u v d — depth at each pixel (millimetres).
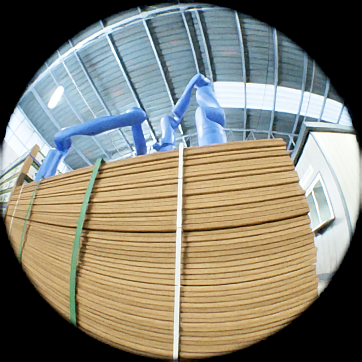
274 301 141
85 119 4599
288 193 222
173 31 2864
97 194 322
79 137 5126
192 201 261
